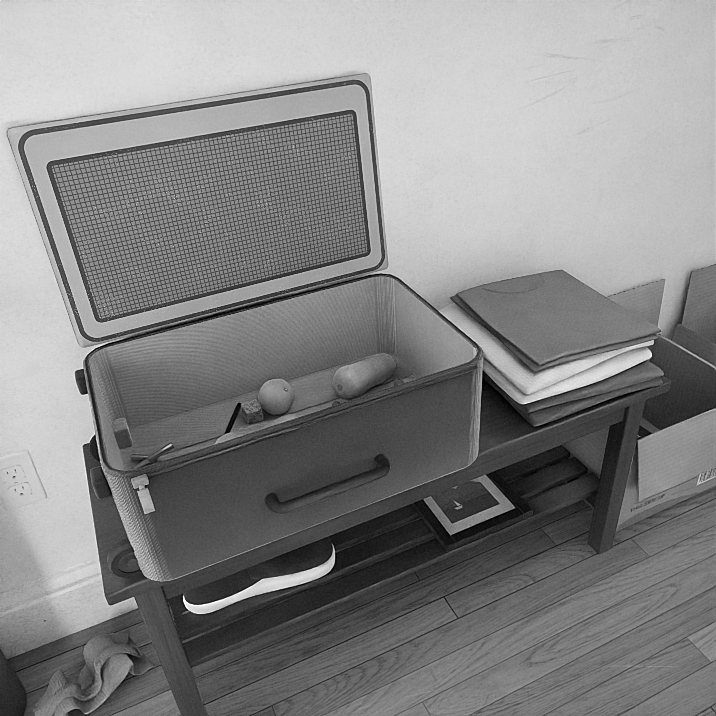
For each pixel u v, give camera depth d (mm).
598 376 1087
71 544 1239
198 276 1027
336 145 1037
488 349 1134
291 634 1293
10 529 1168
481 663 1219
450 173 1192
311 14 961
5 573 1209
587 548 1422
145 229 968
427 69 1077
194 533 841
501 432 1076
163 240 985
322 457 870
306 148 1020
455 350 998
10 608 1235
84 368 957
